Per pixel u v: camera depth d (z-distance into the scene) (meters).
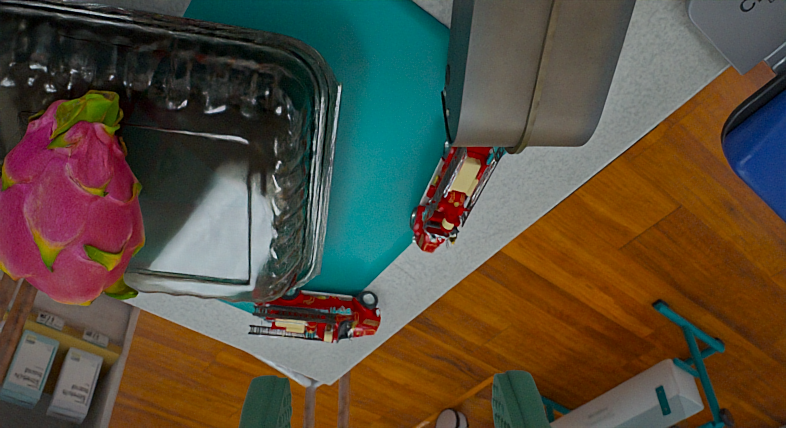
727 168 1.516
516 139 0.362
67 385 1.591
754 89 1.367
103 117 0.322
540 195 0.508
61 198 0.311
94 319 1.711
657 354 2.036
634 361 2.060
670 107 0.454
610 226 1.637
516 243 1.672
